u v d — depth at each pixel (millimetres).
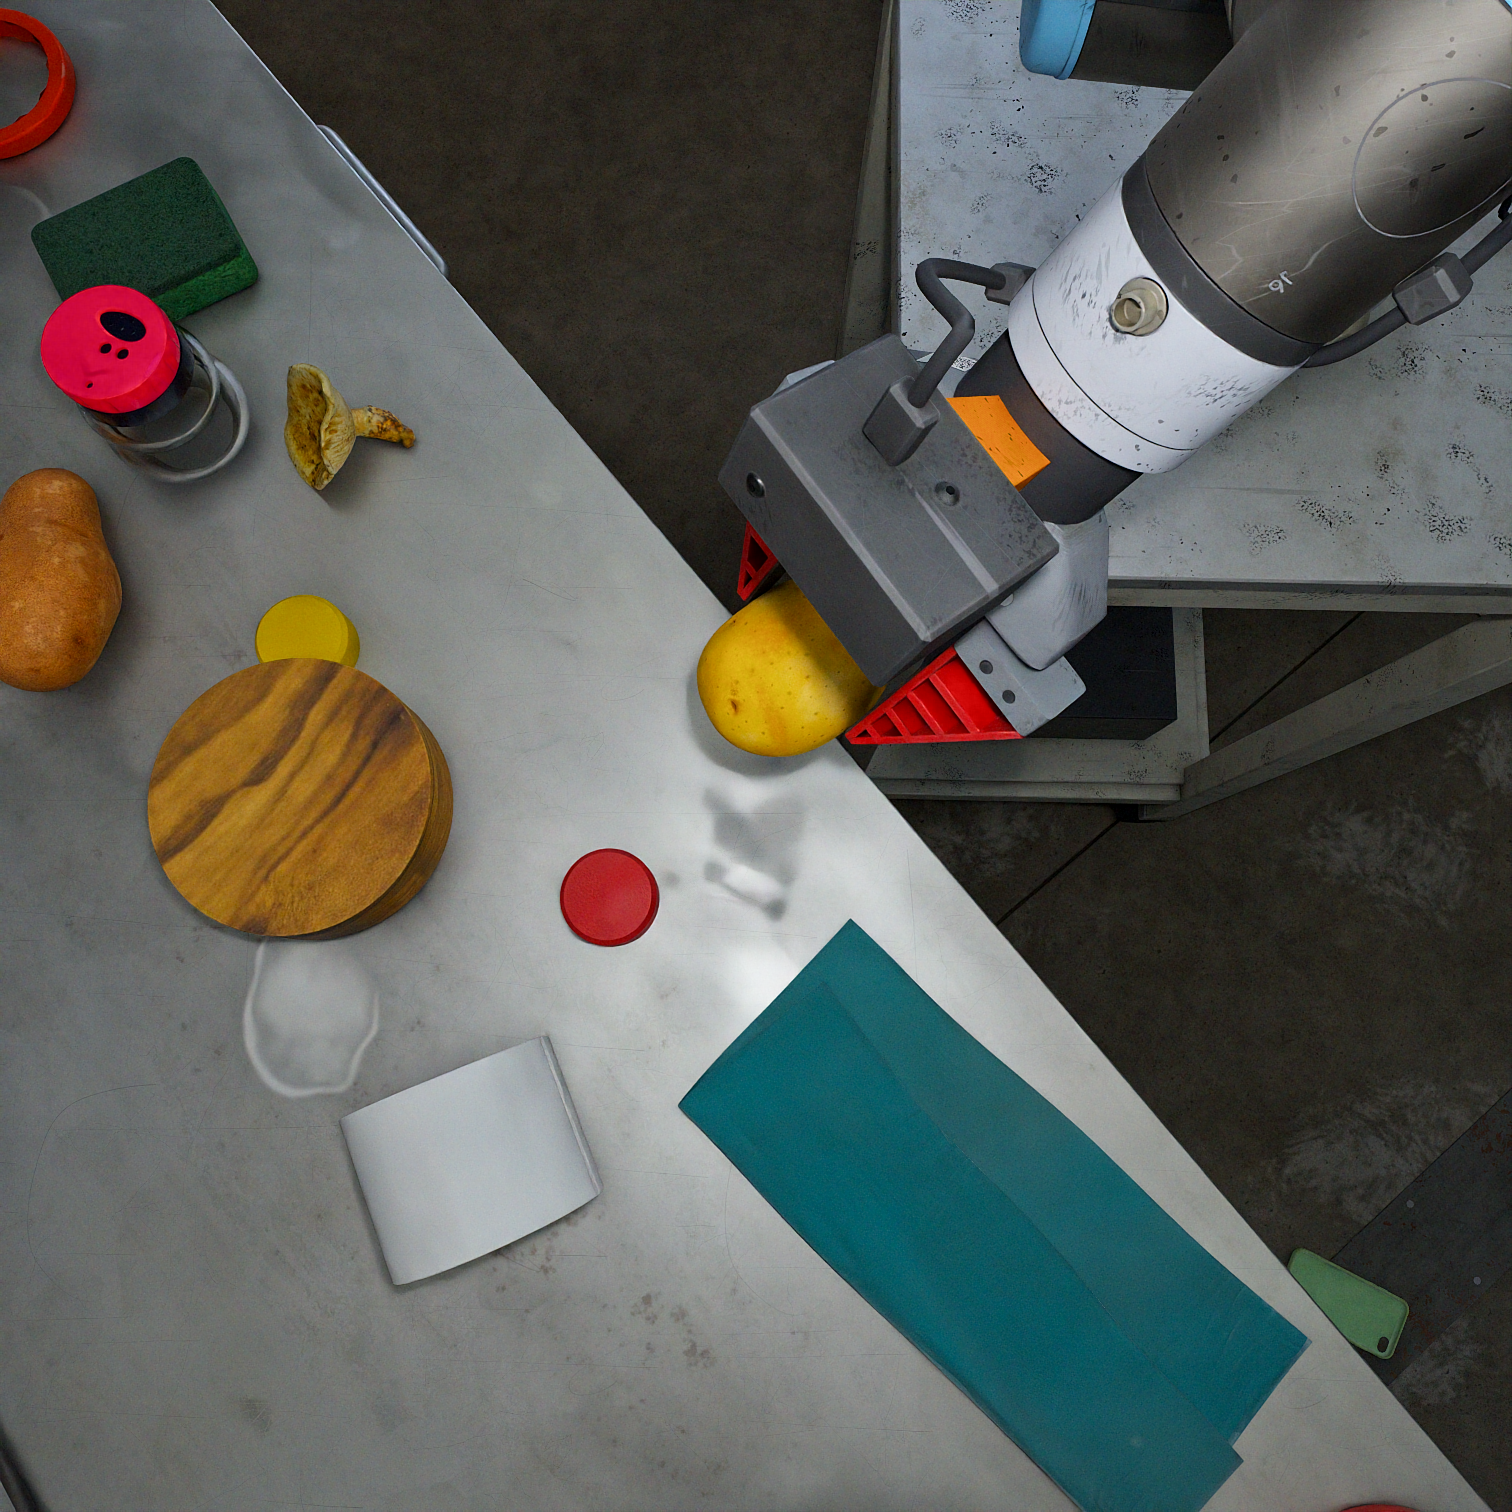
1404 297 257
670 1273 561
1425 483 614
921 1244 562
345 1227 564
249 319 653
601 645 619
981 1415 550
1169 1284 561
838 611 280
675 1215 566
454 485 636
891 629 267
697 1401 551
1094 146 651
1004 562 270
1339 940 1467
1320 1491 545
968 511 271
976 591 266
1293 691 1527
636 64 1696
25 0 691
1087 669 1198
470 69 1692
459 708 612
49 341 551
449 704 613
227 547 628
